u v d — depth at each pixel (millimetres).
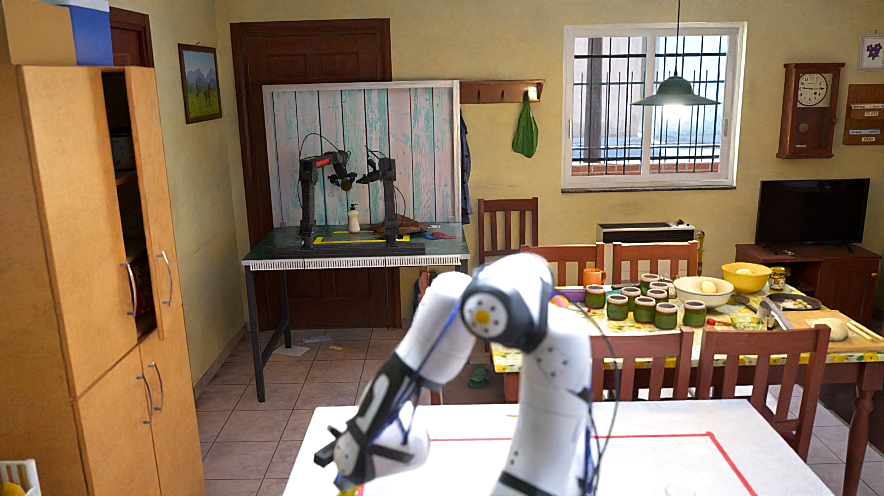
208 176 4155
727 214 4673
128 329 2128
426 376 1129
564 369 1023
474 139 4542
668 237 4526
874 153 4572
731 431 1935
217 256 4290
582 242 4718
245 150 4538
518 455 1071
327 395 3841
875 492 2814
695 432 1937
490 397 2746
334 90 4175
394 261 3548
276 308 4832
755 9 4343
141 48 3253
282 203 4339
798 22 4363
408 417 1257
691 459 1801
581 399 1045
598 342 2182
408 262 3551
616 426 1983
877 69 4415
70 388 1805
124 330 2101
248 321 4851
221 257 4369
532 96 4457
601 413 2062
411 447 1225
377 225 4211
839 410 2764
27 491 1764
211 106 4195
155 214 2214
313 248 3596
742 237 4713
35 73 1653
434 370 1127
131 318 2151
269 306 4839
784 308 2795
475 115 4503
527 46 4396
